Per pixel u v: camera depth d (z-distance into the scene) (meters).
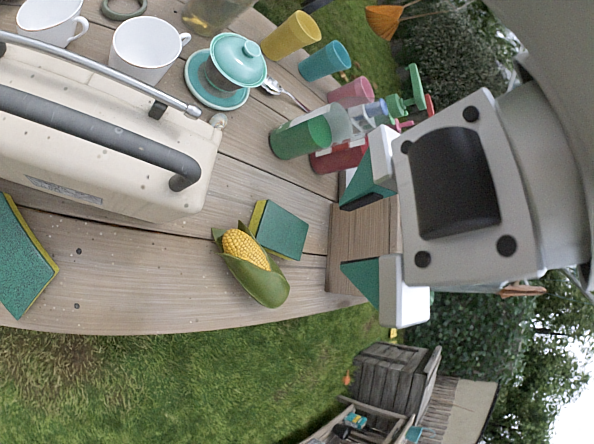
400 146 0.081
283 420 1.347
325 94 0.534
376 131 0.103
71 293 0.159
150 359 0.801
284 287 0.317
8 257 0.091
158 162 0.100
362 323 2.335
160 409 0.774
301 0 1.742
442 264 0.062
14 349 0.328
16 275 0.097
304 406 1.530
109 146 0.081
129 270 0.213
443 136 0.055
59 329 0.140
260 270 0.287
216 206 0.306
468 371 2.696
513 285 0.315
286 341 1.461
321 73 0.443
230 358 1.088
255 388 1.217
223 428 1.005
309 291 0.451
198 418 0.912
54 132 0.077
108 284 0.193
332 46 0.379
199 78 0.270
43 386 0.376
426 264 0.066
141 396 0.702
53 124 0.056
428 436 1.593
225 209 0.316
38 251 0.118
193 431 0.869
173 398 0.840
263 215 0.330
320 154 0.441
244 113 0.343
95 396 0.549
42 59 0.056
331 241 0.498
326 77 0.545
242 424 1.114
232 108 0.311
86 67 0.072
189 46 0.257
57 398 0.416
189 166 0.111
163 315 0.239
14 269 0.096
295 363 1.486
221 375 1.067
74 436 0.393
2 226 0.087
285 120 0.416
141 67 0.166
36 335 0.430
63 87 0.075
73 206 0.166
